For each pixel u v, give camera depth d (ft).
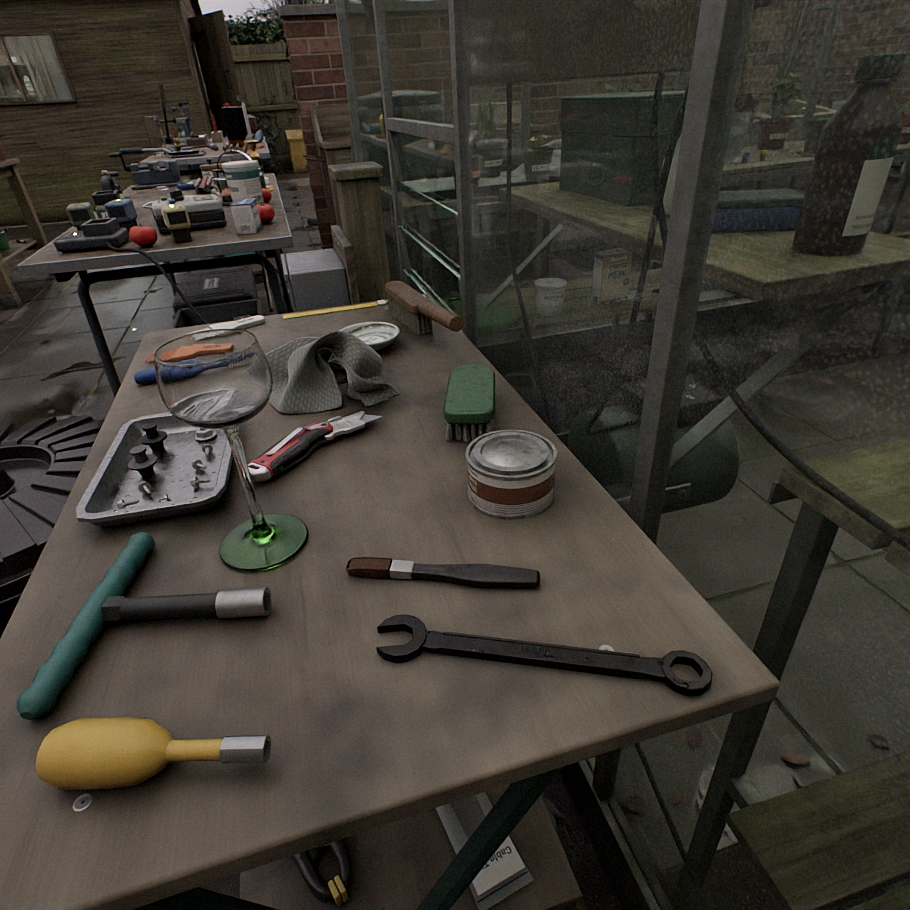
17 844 1.017
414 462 1.970
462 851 1.682
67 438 3.376
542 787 1.518
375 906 2.200
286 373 2.497
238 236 4.775
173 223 4.565
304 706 1.205
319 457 2.034
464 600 1.427
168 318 11.654
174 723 1.191
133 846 1.001
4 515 2.757
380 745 1.124
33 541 2.646
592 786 3.083
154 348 3.049
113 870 0.972
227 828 1.014
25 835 1.028
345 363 2.290
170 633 1.394
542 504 1.691
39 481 2.969
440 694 1.210
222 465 1.888
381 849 2.360
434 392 2.418
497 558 1.546
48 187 21.807
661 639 1.295
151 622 1.428
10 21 19.379
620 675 1.216
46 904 0.938
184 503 1.721
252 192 5.686
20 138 20.901
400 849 2.356
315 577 1.526
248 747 1.060
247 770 1.099
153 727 1.088
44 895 0.949
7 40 27.158
